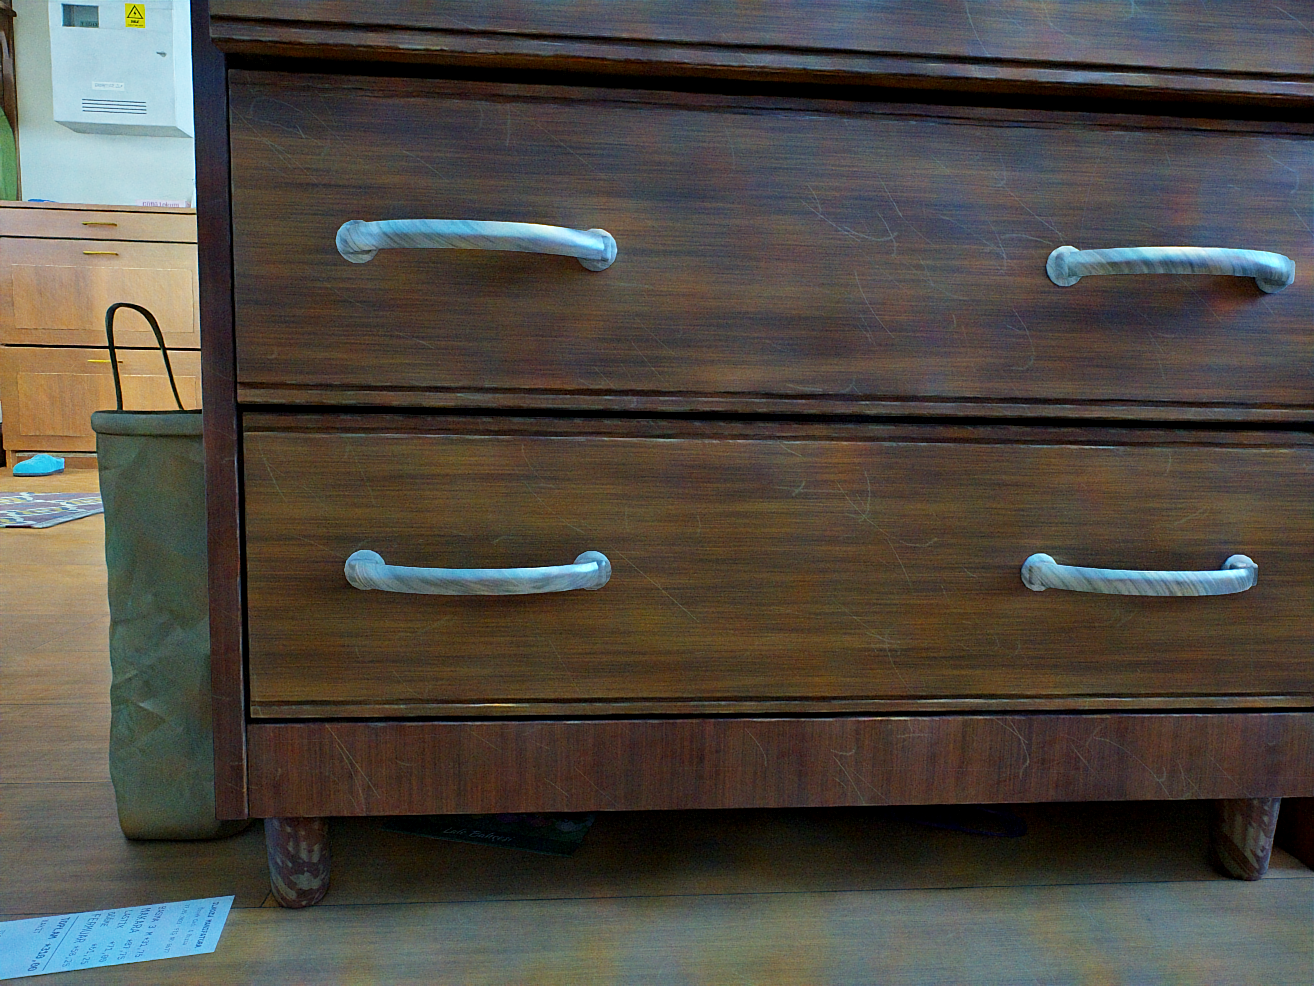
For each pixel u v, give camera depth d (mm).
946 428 529
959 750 552
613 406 503
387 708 517
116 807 680
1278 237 526
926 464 529
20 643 1111
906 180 503
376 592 509
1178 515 546
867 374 513
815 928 541
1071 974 502
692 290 500
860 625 536
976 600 540
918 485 530
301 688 511
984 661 545
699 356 504
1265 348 532
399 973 491
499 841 638
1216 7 485
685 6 461
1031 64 482
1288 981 500
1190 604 553
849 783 548
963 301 513
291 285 481
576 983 486
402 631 513
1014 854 636
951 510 533
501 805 530
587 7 457
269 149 473
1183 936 541
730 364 506
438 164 481
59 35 3470
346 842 634
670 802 539
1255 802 594
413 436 502
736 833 659
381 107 475
